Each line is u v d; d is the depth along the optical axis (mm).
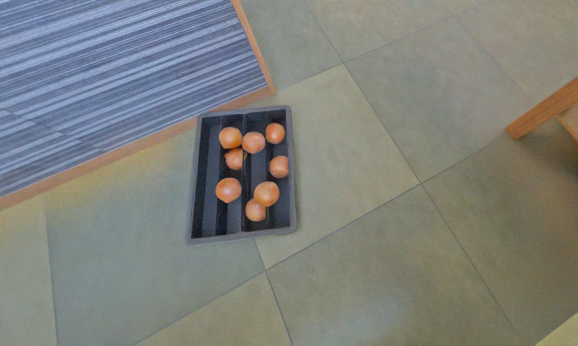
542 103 861
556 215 929
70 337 782
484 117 1077
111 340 780
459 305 822
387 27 1258
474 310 817
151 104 840
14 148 738
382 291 835
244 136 904
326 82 1135
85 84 681
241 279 844
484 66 1175
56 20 539
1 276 842
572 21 1283
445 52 1203
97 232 895
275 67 1163
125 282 838
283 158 925
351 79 1142
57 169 879
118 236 890
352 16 1283
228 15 711
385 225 911
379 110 1085
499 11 1305
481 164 999
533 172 989
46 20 531
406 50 1206
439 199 947
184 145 1018
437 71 1162
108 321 798
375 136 1040
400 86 1131
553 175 985
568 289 841
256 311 811
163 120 925
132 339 781
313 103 1095
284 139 1022
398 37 1235
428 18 1283
